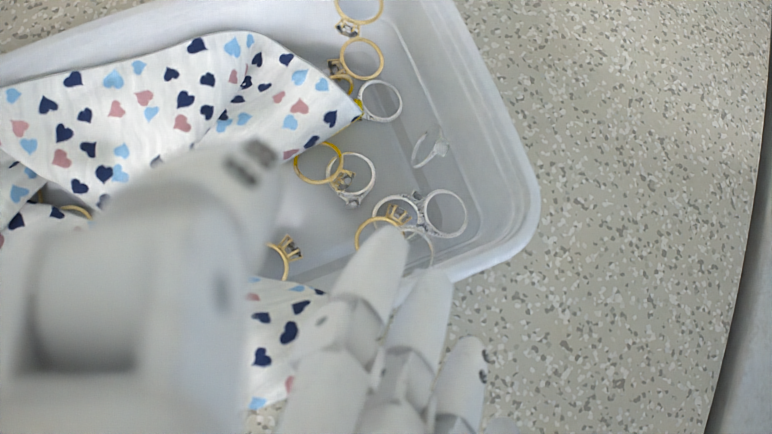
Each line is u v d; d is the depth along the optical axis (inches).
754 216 12.03
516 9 11.55
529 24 11.52
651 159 11.30
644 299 10.53
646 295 10.55
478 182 10.44
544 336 9.99
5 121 7.68
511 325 9.92
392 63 10.70
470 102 10.81
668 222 11.03
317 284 9.48
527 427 9.54
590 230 10.64
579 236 10.57
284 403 8.93
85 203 9.07
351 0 10.88
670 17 12.40
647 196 11.07
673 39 12.24
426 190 10.22
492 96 10.93
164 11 10.12
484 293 9.97
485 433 6.15
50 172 8.08
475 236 10.19
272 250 9.48
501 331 9.86
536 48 11.40
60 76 8.09
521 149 10.77
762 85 12.54
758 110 12.30
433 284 6.15
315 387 4.08
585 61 11.56
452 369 6.01
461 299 9.87
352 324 4.71
